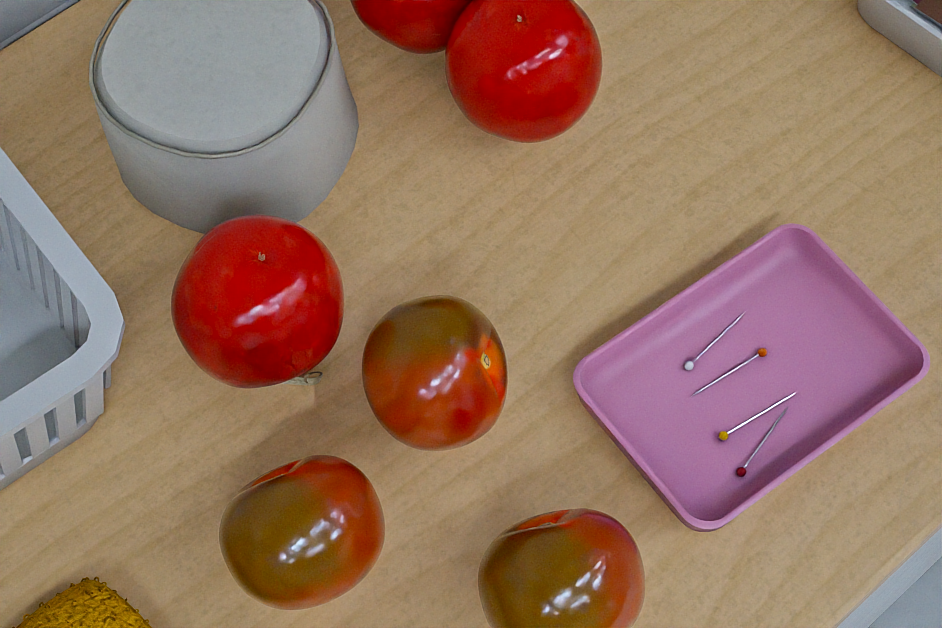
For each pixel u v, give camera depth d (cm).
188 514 63.7
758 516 64.0
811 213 70.7
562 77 66.8
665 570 62.9
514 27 66.5
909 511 64.2
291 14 67.9
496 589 57.6
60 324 65.4
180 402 66.0
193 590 62.2
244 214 68.4
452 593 62.3
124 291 68.4
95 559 62.8
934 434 65.8
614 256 69.6
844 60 74.7
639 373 66.5
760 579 62.7
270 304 60.2
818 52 74.9
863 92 73.9
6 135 72.1
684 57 74.7
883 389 66.1
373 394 61.7
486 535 63.5
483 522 63.7
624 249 69.7
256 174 66.5
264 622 61.7
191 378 66.5
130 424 65.5
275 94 65.9
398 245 69.7
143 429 65.4
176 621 61.6
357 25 75.3
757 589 62.5
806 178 71.6
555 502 64.1
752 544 63.4
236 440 65.2
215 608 61.9
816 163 72.0
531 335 67.7
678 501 62.4
